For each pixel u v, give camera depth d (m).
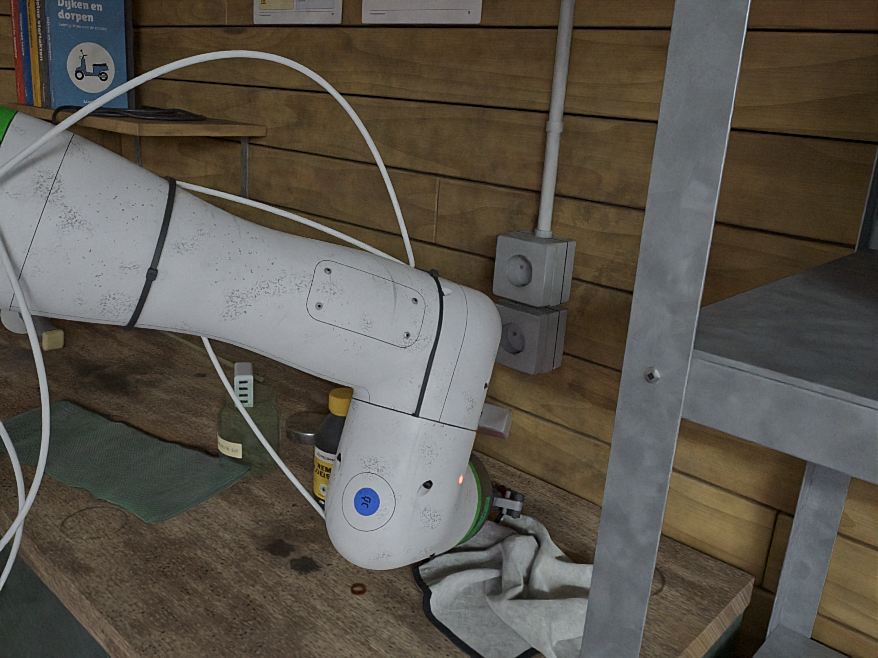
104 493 0.879
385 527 0.568
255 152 1.318
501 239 0.922
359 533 0.570
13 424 1.016
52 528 0.810
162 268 0.489
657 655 0.689
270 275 0.527
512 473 1.003
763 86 0.748
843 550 0.772
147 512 0.844
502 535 0.829
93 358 1.288
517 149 0.956
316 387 1.236
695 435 0.861
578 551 0.841
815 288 0.510
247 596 0.728
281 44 1.223
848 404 0.322
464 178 1.024
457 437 0.591
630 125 0.850
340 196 1.191
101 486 0.889
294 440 1.044
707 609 0.758
